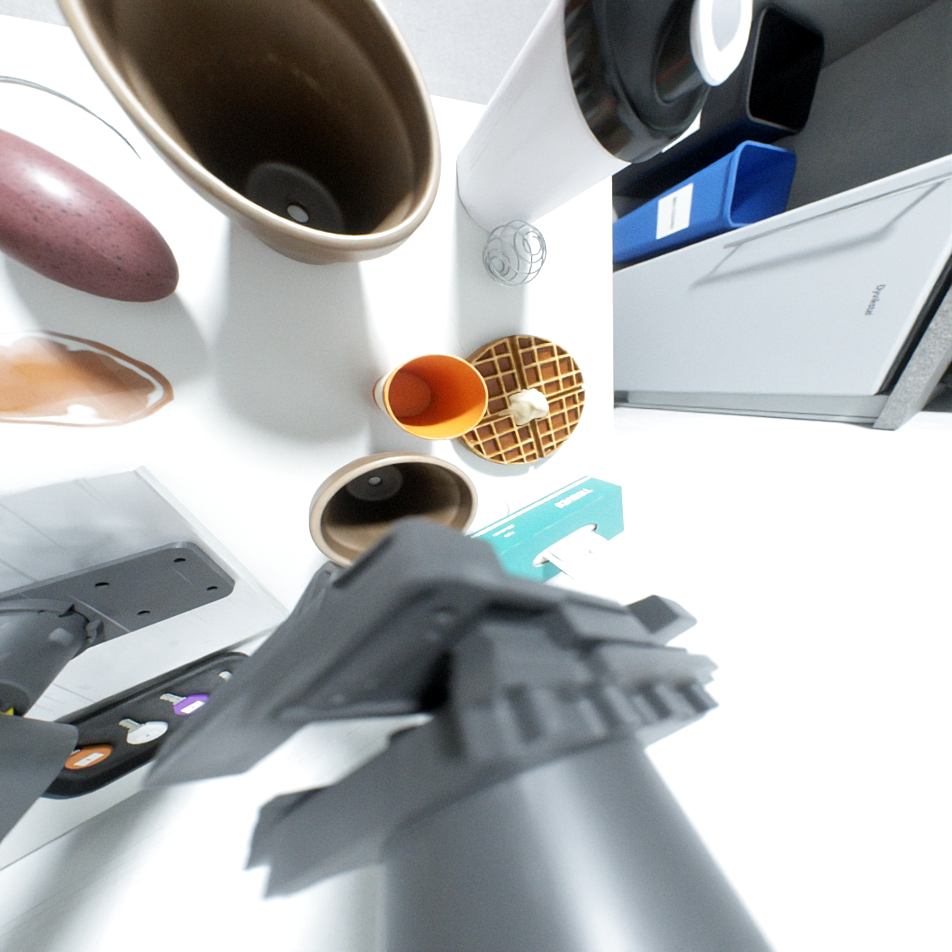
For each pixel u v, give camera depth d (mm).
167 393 189
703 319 921
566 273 295
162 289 149
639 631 62
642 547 505
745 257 779
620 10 114
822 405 834
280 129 154
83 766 246
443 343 263
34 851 274
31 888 252
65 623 179
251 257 184
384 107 134
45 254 120
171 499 205
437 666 57
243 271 184
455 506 245
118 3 94
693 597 401
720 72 121
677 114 143
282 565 270
